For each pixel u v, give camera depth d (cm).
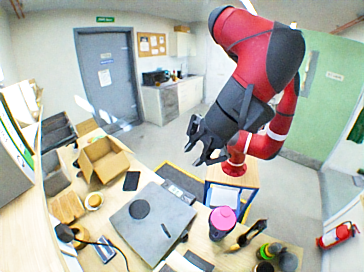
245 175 89.4
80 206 46.0
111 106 239.2
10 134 14.6
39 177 19.3
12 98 26.5
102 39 180.4
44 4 70.3
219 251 39.2
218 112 23.2
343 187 131.0
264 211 126.7
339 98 120.1
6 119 14.3
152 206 52.5
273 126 57.7
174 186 64.3
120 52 219.5
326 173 161.6
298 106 161.3
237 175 88.6
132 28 205.9
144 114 303.5
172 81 283.2
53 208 39.8
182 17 268.5
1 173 10.1
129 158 84.4
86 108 183.5
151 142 239.7
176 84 289.9
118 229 40.5
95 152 76.7
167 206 53.2
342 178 145.6
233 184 83.3
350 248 44.6
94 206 48.5
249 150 67.4
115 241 38.5
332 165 165.0
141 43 235.1
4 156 11.0
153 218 47.5
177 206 53.6
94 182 63.3
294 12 151.4
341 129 128.4
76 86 159.5
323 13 117.4
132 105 283.9
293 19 184.4
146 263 33.3
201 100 411.2
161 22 256.2
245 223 116.7
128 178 68.3
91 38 163.7
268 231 105.2
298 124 169.5
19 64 79.0
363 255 30.0
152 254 34.3
